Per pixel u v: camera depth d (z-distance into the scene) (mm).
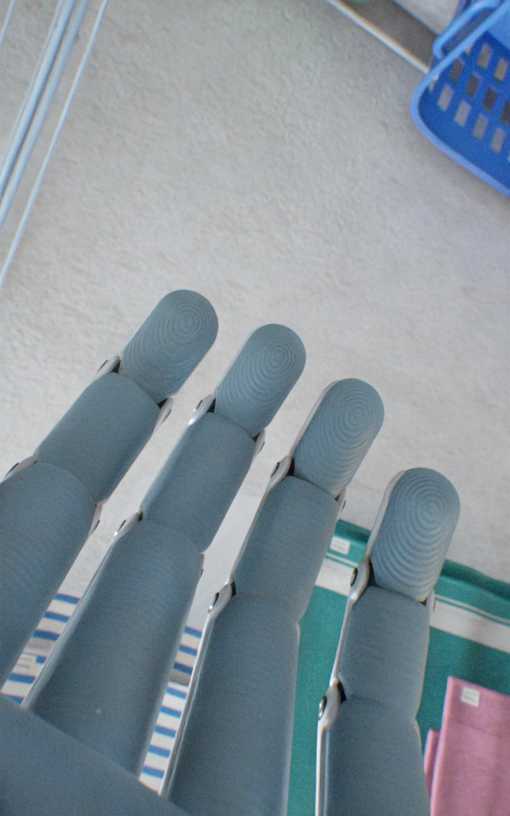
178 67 1049
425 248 1225
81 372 918
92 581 97
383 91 1228
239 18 1110
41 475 94
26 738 51
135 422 105
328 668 898
